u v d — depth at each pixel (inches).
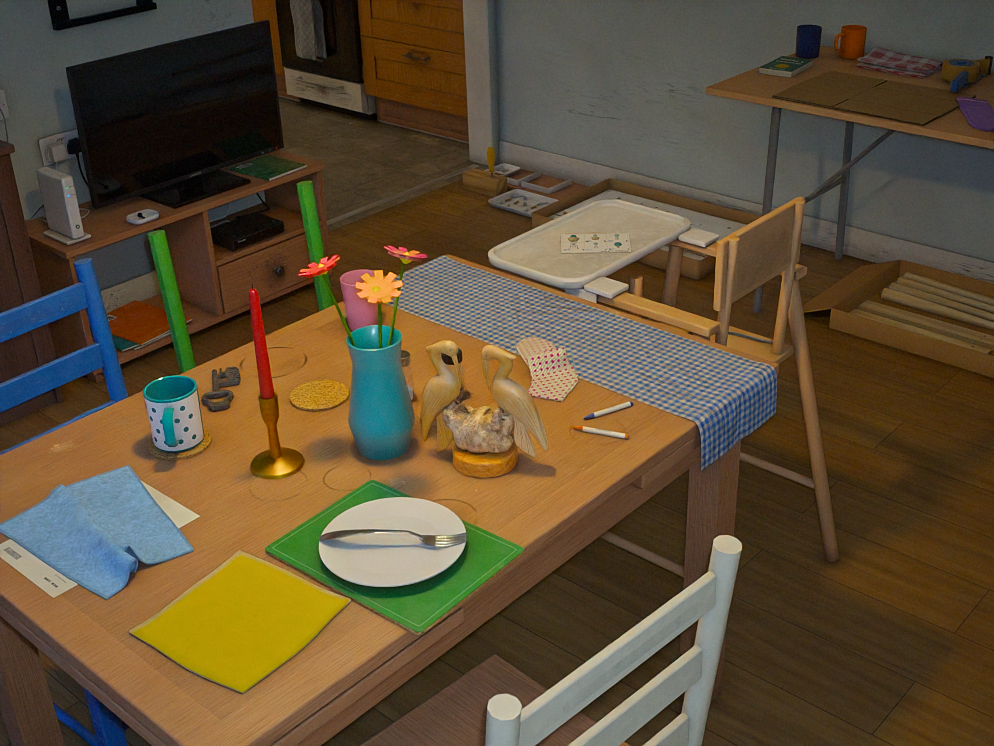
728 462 83.81
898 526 114.25
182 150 148.30
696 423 75.34
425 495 69.16
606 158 195.24
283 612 60.04
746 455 111.06
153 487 70.74
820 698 94.58
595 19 186.24
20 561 64.65
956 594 105.13
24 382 84.25
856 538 112.82
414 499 67.31
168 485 70.88
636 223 105.54
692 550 88.02
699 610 54.71
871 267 164.32
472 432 70.15
